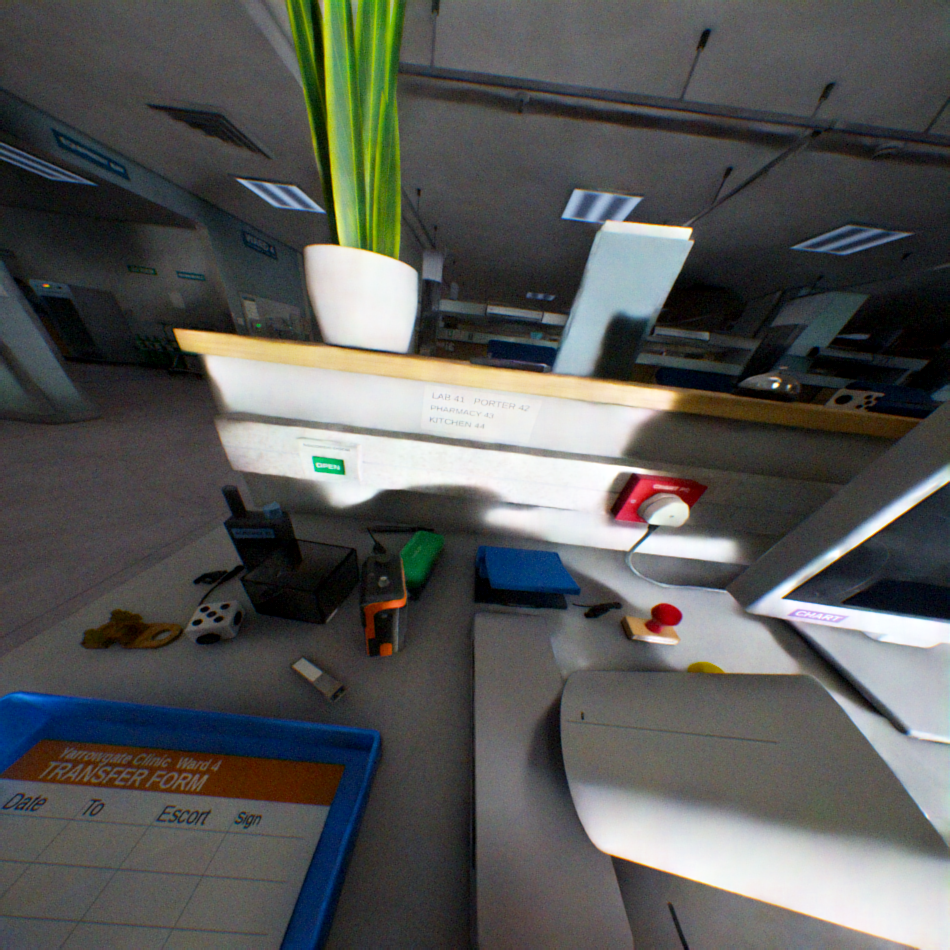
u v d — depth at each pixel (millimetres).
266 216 3316
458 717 249
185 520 1413
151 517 1405
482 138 1879
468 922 159
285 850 171
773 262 3123
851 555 244
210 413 3174
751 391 461
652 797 152
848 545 240
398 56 301
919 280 3119
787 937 167
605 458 398
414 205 2857
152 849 166
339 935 152
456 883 171
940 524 218
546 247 3469
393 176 375
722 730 156
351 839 159
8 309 2015
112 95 1763
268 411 403
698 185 2068
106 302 4959
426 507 490
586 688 211
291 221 3371
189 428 2647
